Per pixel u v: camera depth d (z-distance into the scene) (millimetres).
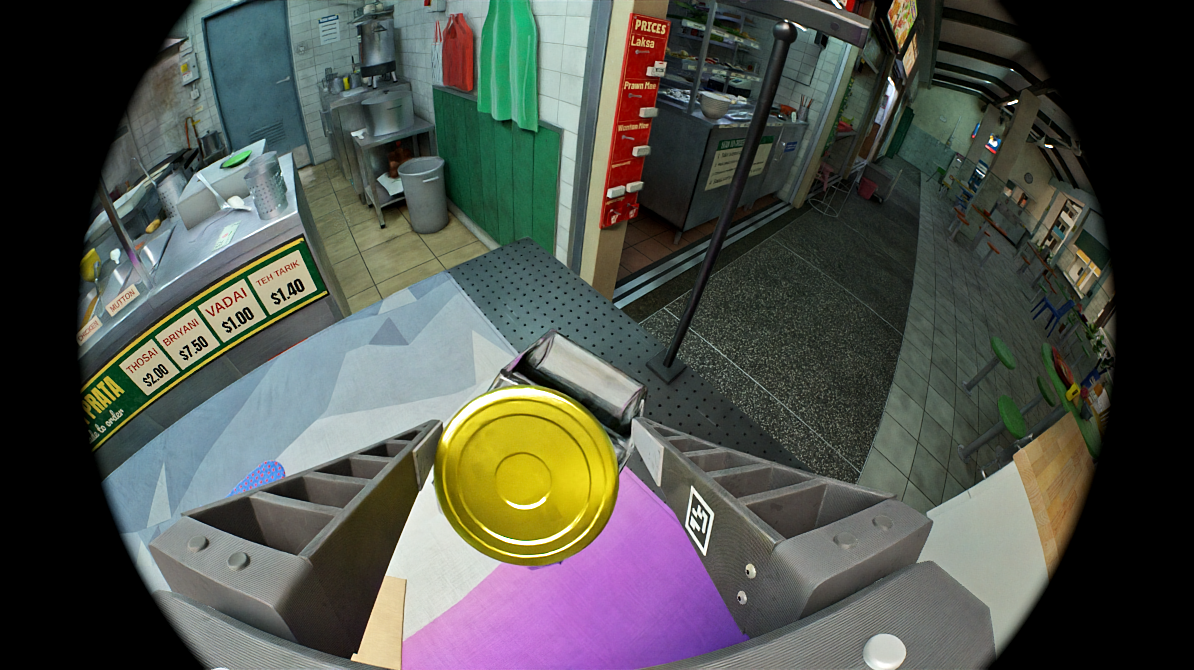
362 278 1791
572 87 999
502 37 1047
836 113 2373
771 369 1681
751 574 54
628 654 345
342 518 52
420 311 708
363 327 659
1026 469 352
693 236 2436
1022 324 2759
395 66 1874
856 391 1637
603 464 114
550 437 116
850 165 4309
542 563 105
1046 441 382
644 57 831
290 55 1976
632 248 2233
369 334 649
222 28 1226
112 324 326
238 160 682
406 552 400
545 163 1284
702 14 1637
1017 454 388
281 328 794
